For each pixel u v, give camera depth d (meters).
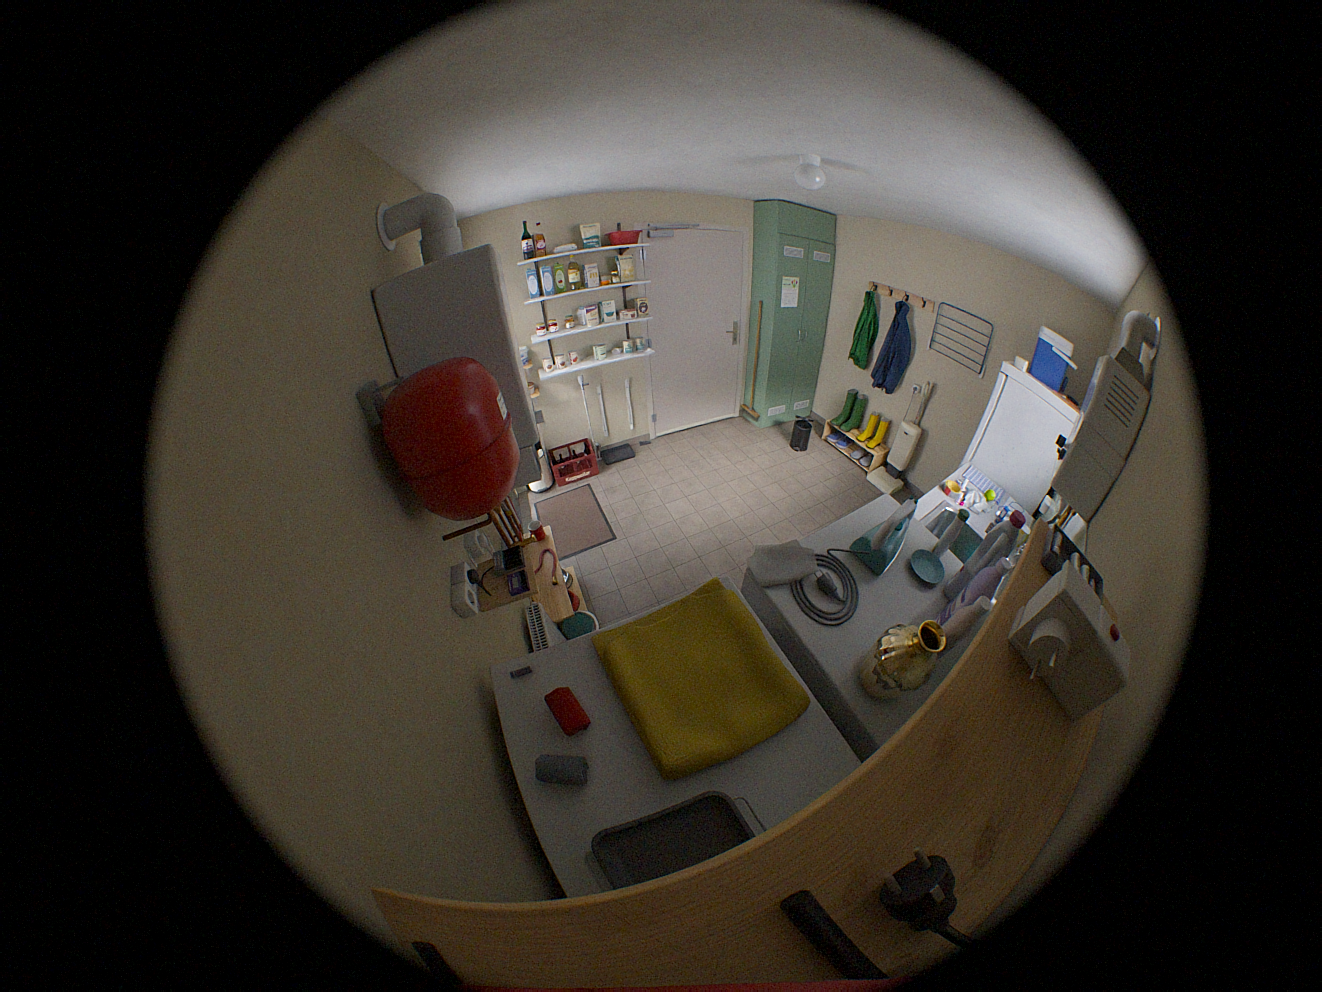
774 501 2.652
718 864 0.086
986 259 1.140
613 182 1.427
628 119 0.558
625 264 2.031
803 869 0.077
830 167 0.889
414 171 0.441
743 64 0.230
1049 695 0.097
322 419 0.288
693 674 0.571
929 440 2.337
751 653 0.581
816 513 2.533
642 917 0.061
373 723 0.221
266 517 0.154
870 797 0.100
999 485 1.391
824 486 2.774
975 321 1.502
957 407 1.962
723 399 3.468
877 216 1.686
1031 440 1.097
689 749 0.434
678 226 2.080
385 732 0.233
